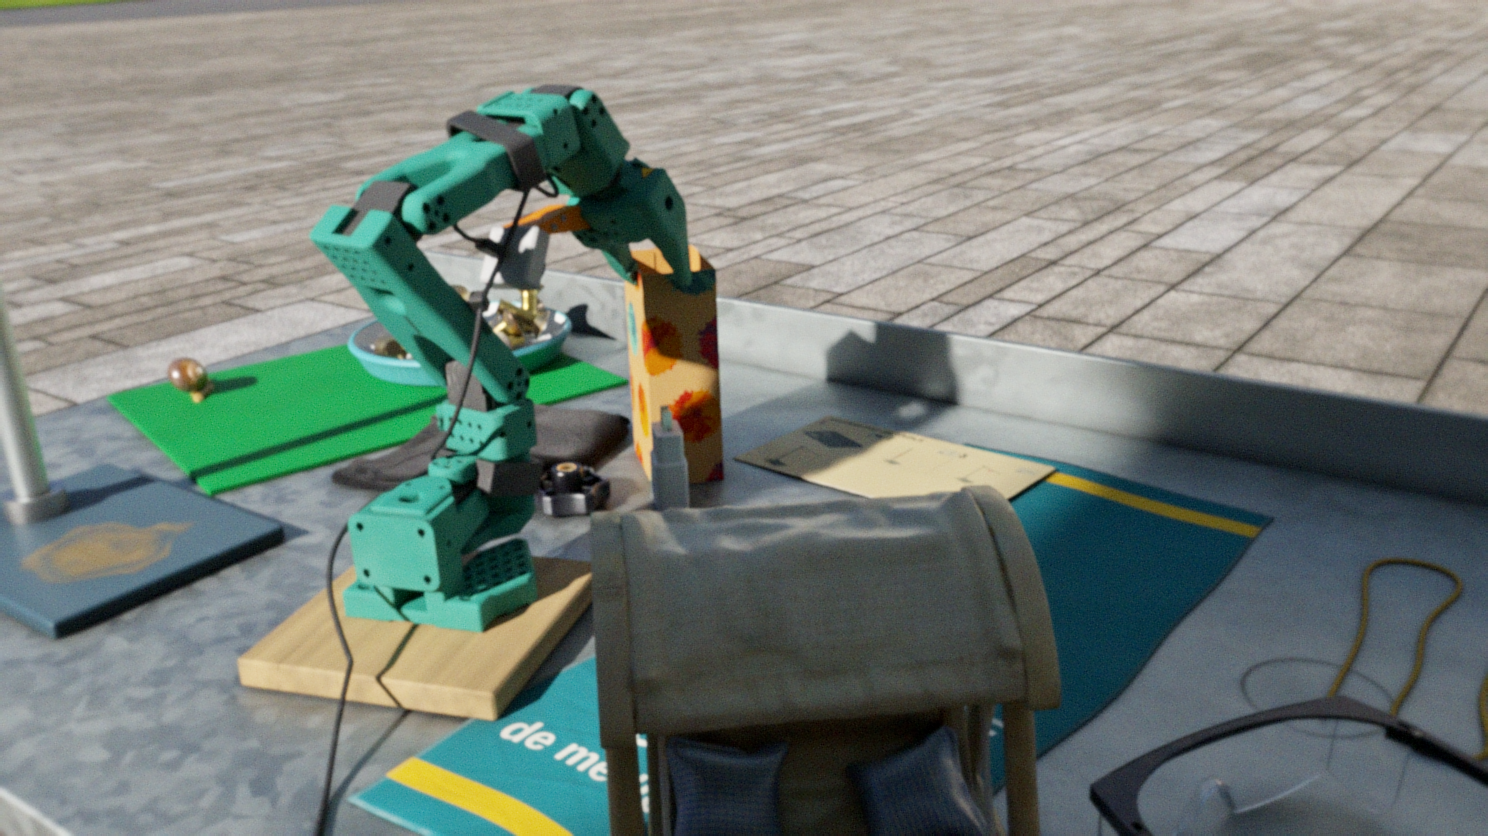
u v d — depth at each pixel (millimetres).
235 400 1136
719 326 1214
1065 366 1020
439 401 1118
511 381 730
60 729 663
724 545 480
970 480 921
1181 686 671
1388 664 685
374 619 722
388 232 648
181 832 582
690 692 448
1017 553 477
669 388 913
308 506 923
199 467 988
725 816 489
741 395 1125
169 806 600
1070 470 942
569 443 983
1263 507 876
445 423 761
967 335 1069
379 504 697
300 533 880
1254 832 561
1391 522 848
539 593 749
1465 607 740
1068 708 652
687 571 468
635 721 440
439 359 747
